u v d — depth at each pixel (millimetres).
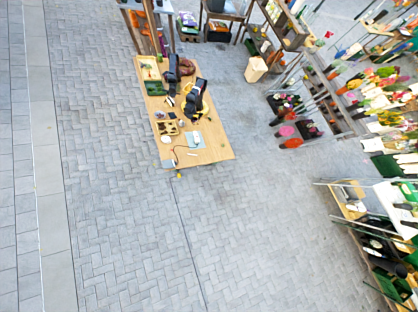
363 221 2021
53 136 1623
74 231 1415
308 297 1738
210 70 2495
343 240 2088
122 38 2261
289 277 1756
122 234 1498
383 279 1715
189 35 2454
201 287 1518
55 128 1652
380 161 2637
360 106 1451
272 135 2375
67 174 1544
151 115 1149
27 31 1930
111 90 1954
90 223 1463
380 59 3879
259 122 2395
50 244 1346
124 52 2191
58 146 1605
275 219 1942
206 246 1647
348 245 2083
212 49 2665
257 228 1847
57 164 1551
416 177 2502
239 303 1554
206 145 1182
